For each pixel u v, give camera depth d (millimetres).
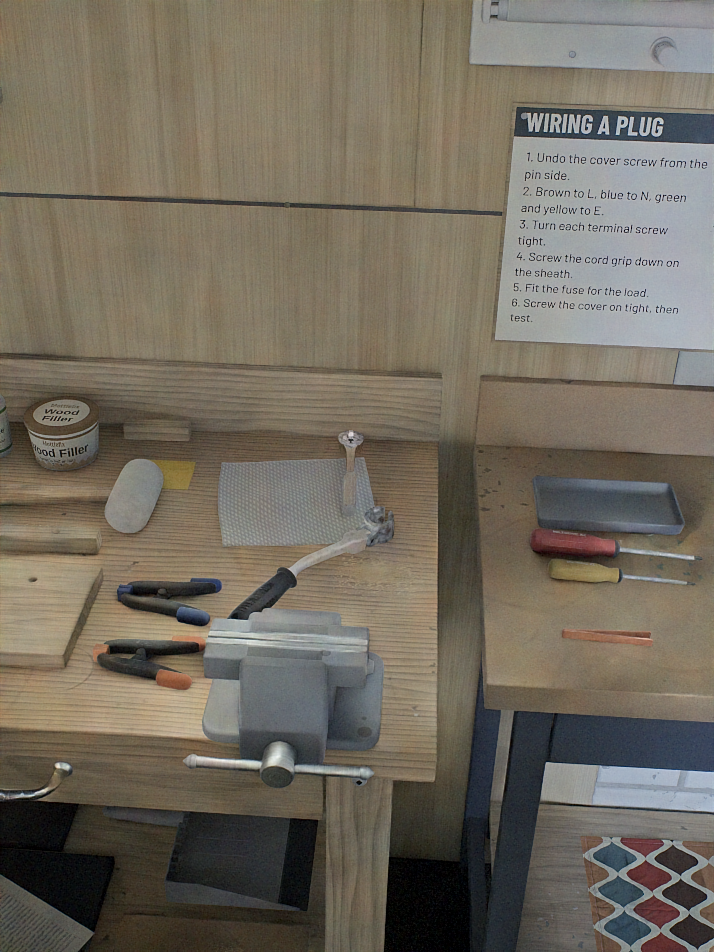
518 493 1409
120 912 1640
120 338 1482
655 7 1157
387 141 1317
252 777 1114
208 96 1303
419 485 1421
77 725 1044
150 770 1118
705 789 1866
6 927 1592
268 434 1526
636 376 1461
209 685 1095
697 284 1381
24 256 1428
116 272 1432
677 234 1348
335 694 1056
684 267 1370
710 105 1270
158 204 1379
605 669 1126
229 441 1508
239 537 1312
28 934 1583
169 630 1165
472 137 1308
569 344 1437
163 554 1281
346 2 1237
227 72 1286
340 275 1413
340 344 1466
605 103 1277
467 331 1443
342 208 1366
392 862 2002
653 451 1499
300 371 1472
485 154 1317
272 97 1298
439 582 1666
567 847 1819
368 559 1280
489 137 1306
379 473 1444
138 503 1289
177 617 1172
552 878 1766
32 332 1486
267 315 1450
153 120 1322
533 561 1284
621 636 1156
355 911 1217
